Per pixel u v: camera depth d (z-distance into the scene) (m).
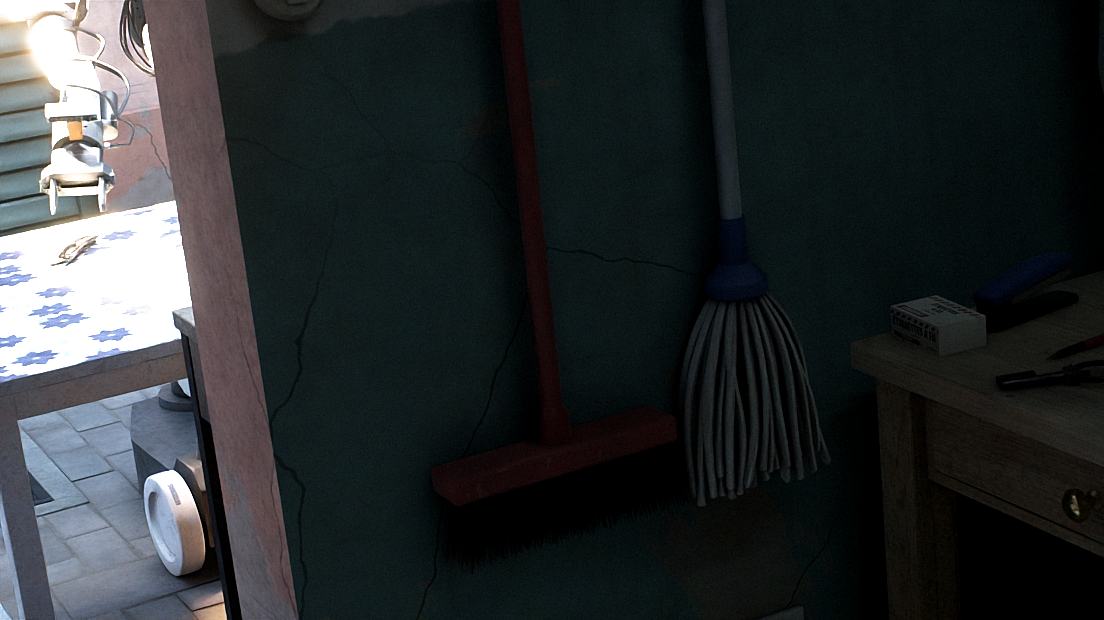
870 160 2.237
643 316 2.133
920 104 2.254
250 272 1.901
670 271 2.137
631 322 2.127
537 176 1.981
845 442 2.309
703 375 2.127
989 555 2.461
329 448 1.983
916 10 2.223
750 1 2.112
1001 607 2.491
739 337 2.179
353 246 1.948
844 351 2.278
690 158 2.118
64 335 2.845
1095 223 2.427
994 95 2.305
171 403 4.184
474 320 2.032
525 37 1.991
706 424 2.115
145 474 4.006
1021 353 2.085
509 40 1.934
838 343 2.272
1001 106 2.314
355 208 1.940
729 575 2.267
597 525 2.163
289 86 1.880
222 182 1.900
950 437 2.111
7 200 5.131
